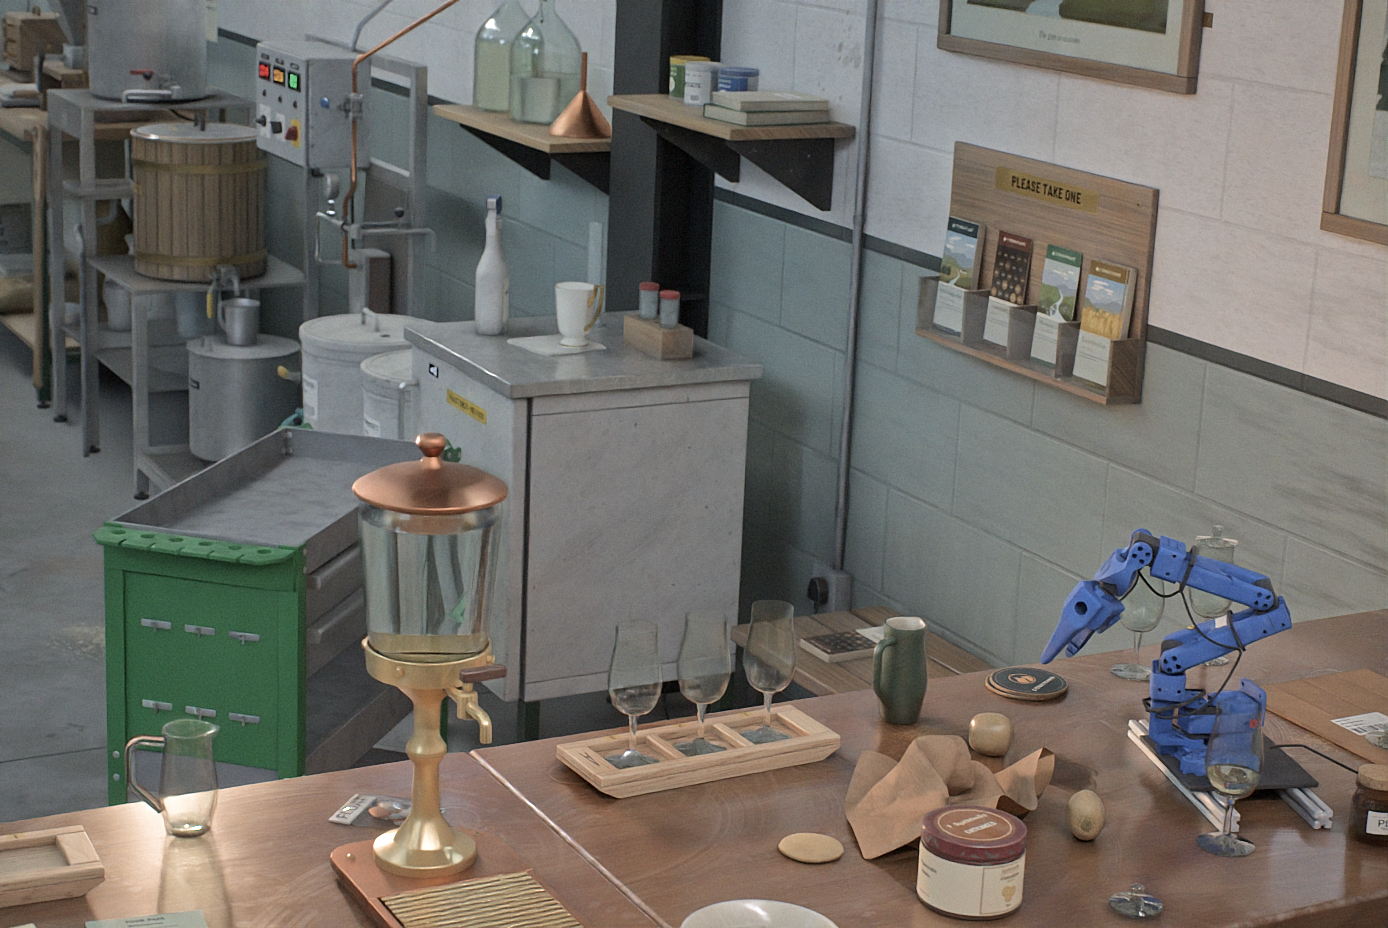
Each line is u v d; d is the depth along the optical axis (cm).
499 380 459.2
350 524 408.3
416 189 613.3
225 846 235.7
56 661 553.8
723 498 485.3
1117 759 267.9
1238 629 254.3
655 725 271.8
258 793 248.6
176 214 676.2
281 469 451.7
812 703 280.7
